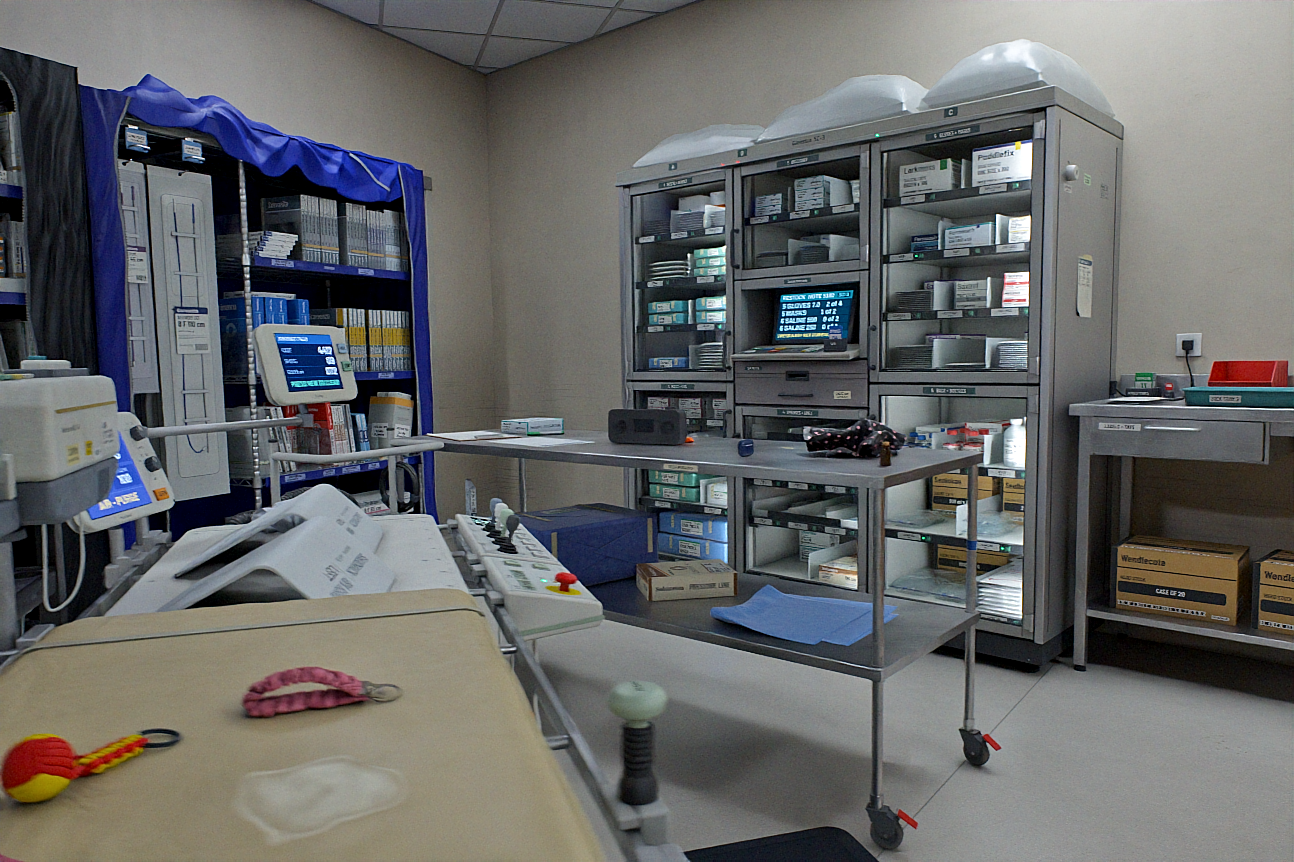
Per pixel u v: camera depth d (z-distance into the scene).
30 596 1.919
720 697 3.099
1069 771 2.518
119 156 3.620
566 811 0.564
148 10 4.068
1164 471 3.586
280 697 0.733
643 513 3.041
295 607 1.033
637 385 4.416
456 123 5.908
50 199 2.943
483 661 0.840
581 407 5.767
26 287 2.909
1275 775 2.478
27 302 2.917
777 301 4.043
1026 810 2.307
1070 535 3.367
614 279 5.494
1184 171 3.465
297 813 0.562
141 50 4.045
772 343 4.026
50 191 2.940
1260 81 3.286
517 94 5.954
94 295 3.112
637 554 2.991
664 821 0.709
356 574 1.343
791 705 3.019
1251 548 3.410
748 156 3.874
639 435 2.866
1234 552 3.158
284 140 3.749
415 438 3.189
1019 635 3.265
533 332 6.020
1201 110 3.414
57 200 2.958
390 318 4.424
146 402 3.484
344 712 0.722
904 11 4.158
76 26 3.796
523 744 0.660
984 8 3.919
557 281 5.830
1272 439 2.902
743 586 2.865
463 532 1.871
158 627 0.962
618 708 0.708
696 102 4.986
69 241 3.010
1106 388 3.589
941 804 2.343
